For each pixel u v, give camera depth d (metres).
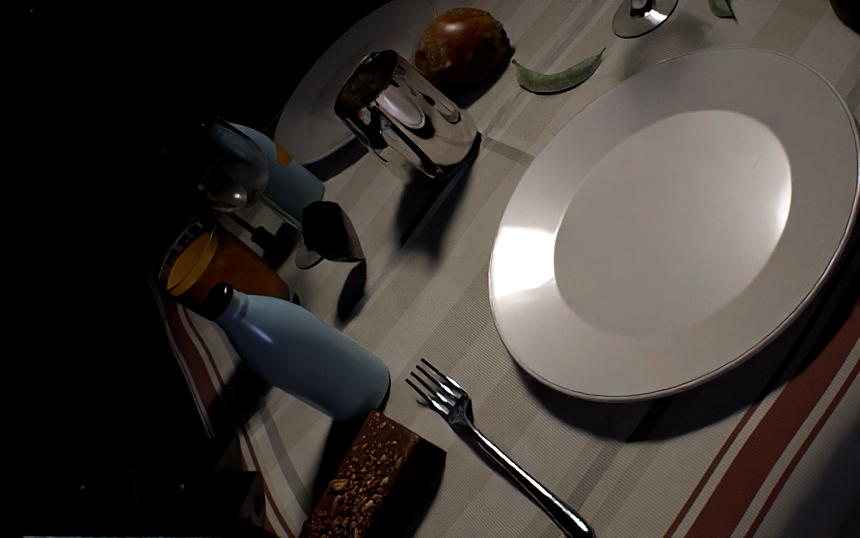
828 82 0.461
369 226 0.732
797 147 0.463
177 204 1.799
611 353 0.452
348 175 0.822
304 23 3.105
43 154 1.584
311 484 0.554
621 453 0.418
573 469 0.430
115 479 0.182
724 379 0.407
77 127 1.616
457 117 0.685
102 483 0.173
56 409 1.597
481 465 0.473
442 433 0.510
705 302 0.439
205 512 0.158
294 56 3.109
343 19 3.257
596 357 0.455
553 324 0.495
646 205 0.517
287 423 0.619
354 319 0.654
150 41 1.635
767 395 0.383
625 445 0.420
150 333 2.459
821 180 0.431
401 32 0.955
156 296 0.952
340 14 3.173
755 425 0.375
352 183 0.806
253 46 1.890
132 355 2.238
